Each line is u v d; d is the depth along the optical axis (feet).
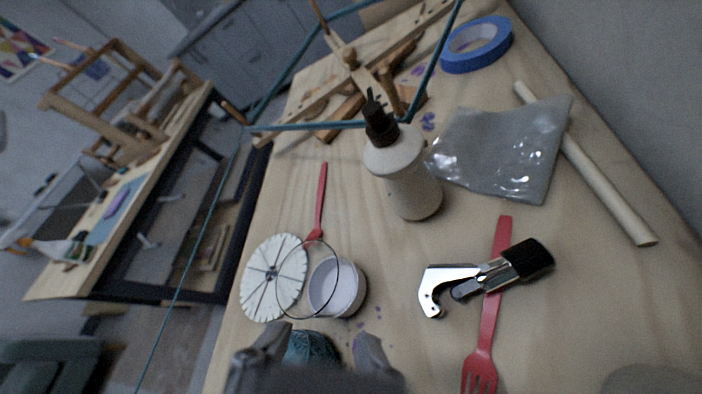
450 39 1.400
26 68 6.858
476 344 0.722
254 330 1.153
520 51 1.207
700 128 0.560
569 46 0.972
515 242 0.805
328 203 1.339
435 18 1.390
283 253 1.271
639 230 0.640
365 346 0.359
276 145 1.985
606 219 0.719
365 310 0.938
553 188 0.829
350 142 1.517
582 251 0.709
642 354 0.565
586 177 0.771
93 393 5.552
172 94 4.366
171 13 8.130
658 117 0.658
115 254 3.057
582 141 0.859
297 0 6.292
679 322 0.562
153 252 7.696
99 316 7.136
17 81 6.668
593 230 0.721
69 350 4.919
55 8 7.707
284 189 1.615
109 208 3.487
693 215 0.624
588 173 0.766
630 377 0.494
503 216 0.859
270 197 1.649
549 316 0.675
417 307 0.852
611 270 0.660
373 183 1.249
